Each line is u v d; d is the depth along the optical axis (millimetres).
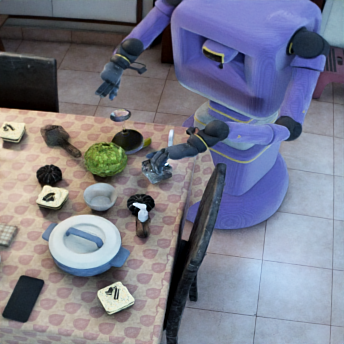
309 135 3176
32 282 1680
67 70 3309
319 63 1872
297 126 1919
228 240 2742
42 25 3380
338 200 2939
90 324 1637
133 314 1667
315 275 2681
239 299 2577
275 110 2170
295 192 2940
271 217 2839
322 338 2509
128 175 1943
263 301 2583
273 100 2086
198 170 2222
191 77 2167
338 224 2855
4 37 3445
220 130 1742
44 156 1958
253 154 2444
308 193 2945
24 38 3447
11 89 2100
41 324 1622
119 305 1633
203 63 2083
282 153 3080
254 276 2648
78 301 1673
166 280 1738
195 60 2092
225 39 1874
